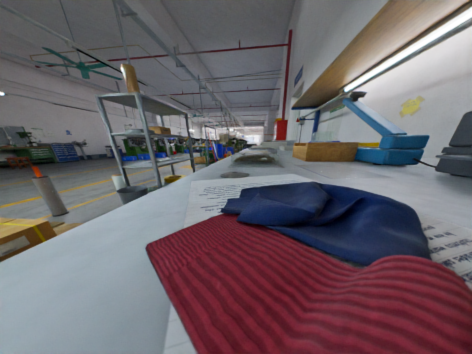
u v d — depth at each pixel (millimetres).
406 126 668
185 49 3963
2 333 52
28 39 3324
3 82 4817
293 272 68
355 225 100
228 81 6769
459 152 258
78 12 3163
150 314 57
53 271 77
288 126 3280
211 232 102
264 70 5784
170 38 3296
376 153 405
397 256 60
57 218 1391
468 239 97
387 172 314
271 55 4799
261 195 149
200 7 3080
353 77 880
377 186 217
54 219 1373
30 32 3350
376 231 84
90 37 3901
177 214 138
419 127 614
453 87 510
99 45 4218
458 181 238
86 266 80
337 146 478
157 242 93
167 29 3177
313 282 65
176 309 56
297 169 362
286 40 3834
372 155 419
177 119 15099
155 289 67
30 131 5417
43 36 3552
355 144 469
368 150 434
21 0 2887
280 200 152
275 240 93
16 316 57
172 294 61
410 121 651
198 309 55
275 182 242
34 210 1569
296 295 59
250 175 301
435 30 491
